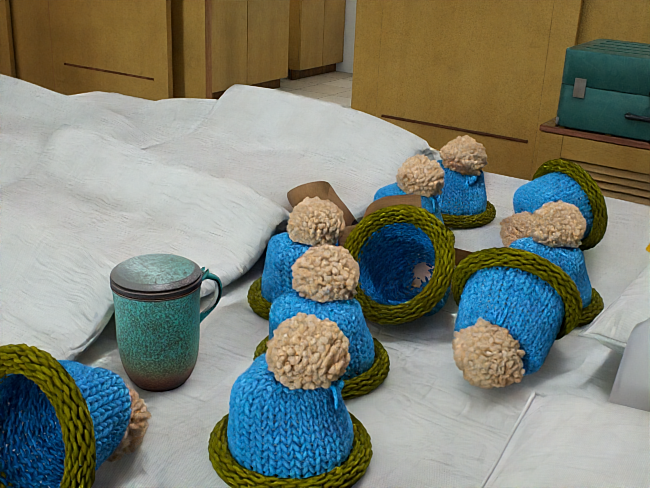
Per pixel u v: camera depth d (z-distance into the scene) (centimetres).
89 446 55.2
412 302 87.4
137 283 72.5
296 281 80.7
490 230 124.9
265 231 103.8
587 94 246.3
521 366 78.6
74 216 110.8
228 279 98.8
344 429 66.6
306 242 92.4
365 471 66.2
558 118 254.2
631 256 117.0
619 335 78.8
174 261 76.4
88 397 58.2
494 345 76.9
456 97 326.7
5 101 170.7
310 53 591.3
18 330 81.0
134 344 74.7
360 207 124.6
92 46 425.4
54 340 80.3
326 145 144.5
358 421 71.6
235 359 84.5
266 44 528.1
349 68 632.6
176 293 73.0
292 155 144.0
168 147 144.2
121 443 65.2
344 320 76.7
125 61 414.9
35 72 476.3
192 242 104.0
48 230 87.8
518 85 310.8
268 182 129.2
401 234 94.9
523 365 81.3
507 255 81.0
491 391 80.6
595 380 83.4
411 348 88.3
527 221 110.6
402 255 97.6
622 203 141.1
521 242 97.2
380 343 85.6
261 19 517.4
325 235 92.5
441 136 335.6
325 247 79.5
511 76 311.3
